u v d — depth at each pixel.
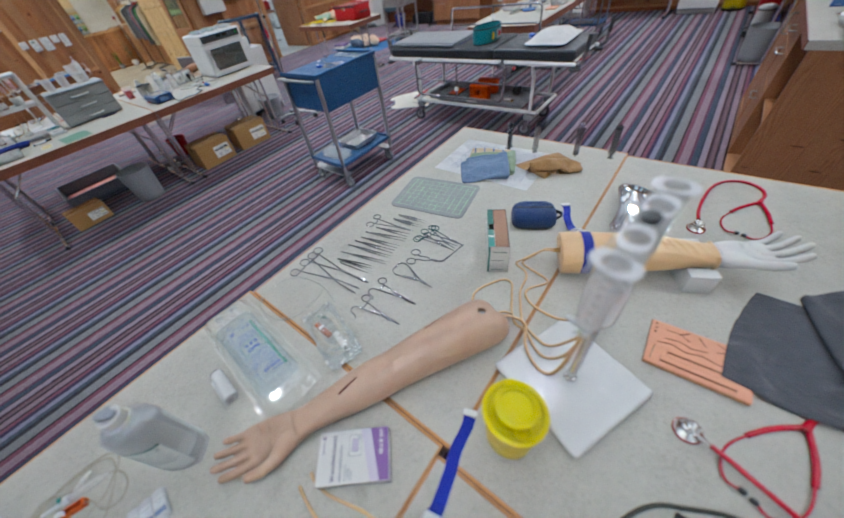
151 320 2.017
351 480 0.584
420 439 0.638
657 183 0.413
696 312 0.743
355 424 0.677
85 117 2.848
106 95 2.900
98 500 0.646
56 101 2.684
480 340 0.688
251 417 0.722
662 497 0.524
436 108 3.851
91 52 5.245
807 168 1.627
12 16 4.554
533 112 2.847
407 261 1.005
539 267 0.908
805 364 0.630
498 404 0.519
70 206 3.403
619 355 0.699
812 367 0.625
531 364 0.691
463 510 0.550
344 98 2.408
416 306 0.875
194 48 3.307
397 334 0.820
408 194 1.270
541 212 0.986
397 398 0.703
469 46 2.882
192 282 2.221
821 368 0.621
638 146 2.610
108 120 2.824
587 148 1.322
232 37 3.371
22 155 2.393
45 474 0.699
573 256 0.805
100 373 1.781
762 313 0.716
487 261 0.906
